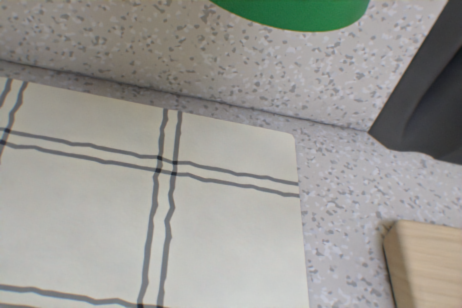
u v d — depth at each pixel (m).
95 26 0.296
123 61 0.311
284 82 0.319
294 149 0.322
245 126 0.324
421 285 0.256
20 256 0.240
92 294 0.237
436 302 0.251
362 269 0.279
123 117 0.306
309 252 0.278
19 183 0.264
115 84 0.323
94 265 0.246
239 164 0.304
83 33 0.299
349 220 0.298
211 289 0.251
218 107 0.331
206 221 0.275
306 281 0.266
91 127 0.296
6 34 0.300
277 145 0.320
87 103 0.307
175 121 0.314
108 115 0.305
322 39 0.299
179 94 0.327
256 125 0.328
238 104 0.331
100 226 0.259
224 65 0.312
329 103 0.329
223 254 0.265
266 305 0.253
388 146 0.091
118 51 0.306
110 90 0.319
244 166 0.304
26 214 0.254
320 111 0.334
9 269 0.235
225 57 0.308
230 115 0.329
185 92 0.325
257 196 0.293
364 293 0.270
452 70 0.065
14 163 0.270
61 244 0.248
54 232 0.251
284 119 0.337
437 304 0.251
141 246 0.257
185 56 0.308
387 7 0.285
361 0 0.168
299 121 0.339
